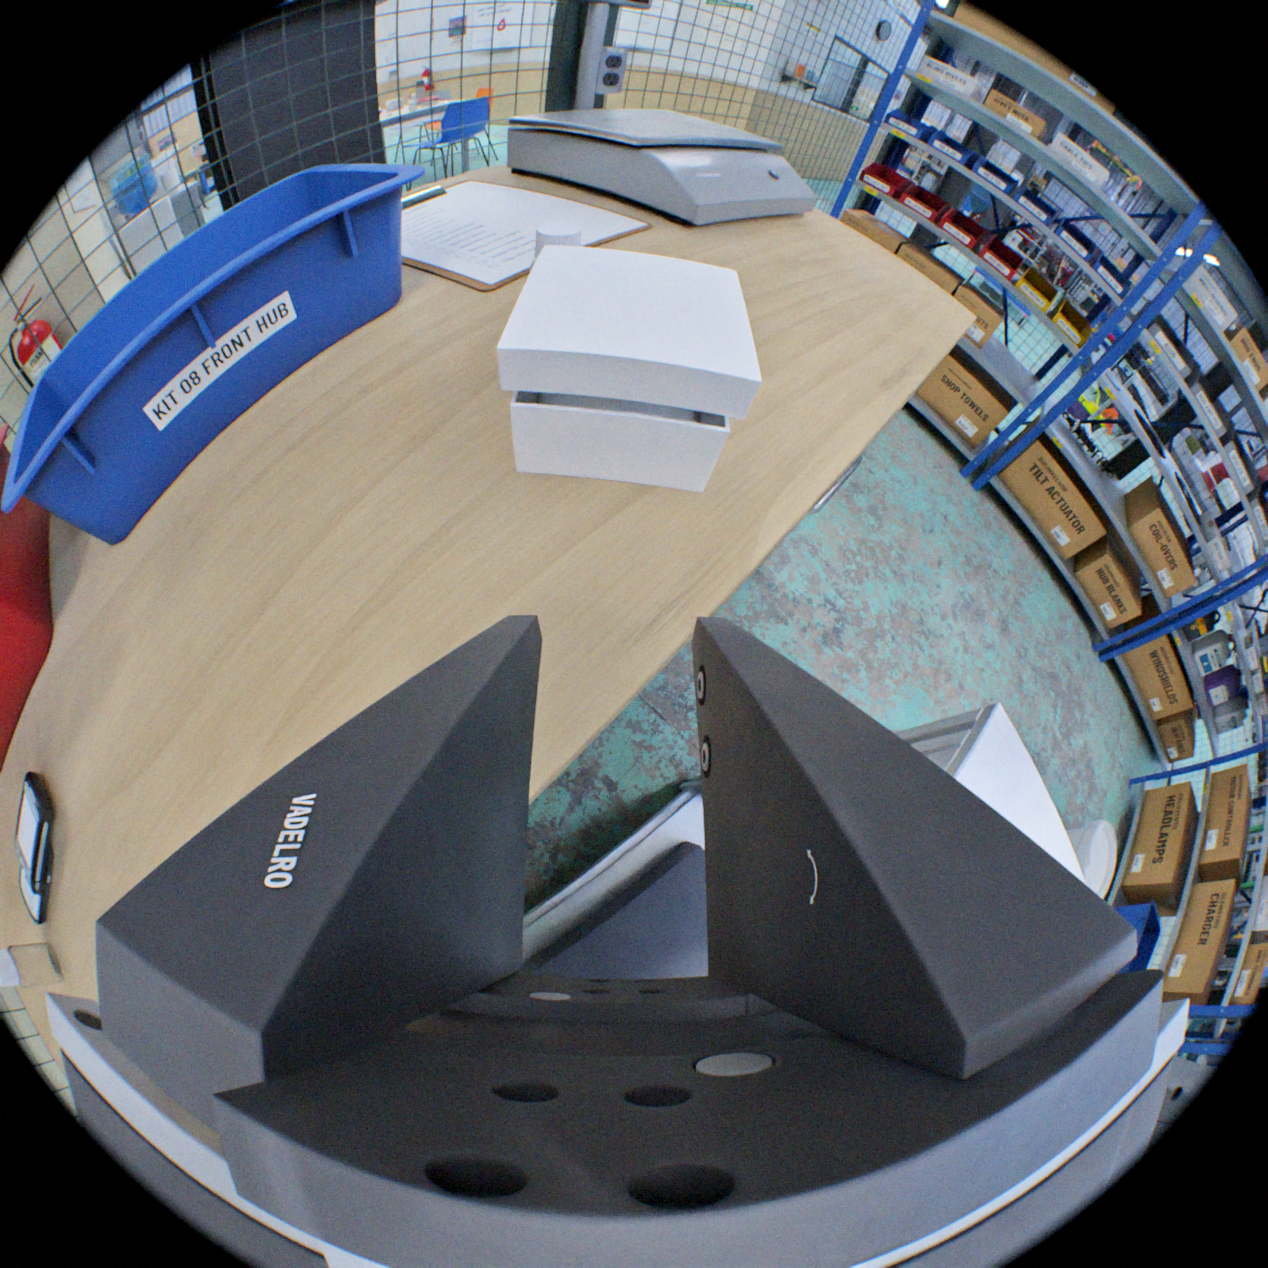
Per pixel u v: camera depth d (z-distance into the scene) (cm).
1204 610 78.7
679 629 22.2
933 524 145.7
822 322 33.2
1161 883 75.8
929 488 151.5
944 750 27.8
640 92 211.6
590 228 33.8
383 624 20.5
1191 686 102.5
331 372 25.1
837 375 30.5
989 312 102.2
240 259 13.1
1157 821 97.2
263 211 20.4
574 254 18.6
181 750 16.7
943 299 43.3
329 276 20.2
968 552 144.9
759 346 30.2
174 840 15.1
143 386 13.6
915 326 37.2
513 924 7.0
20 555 12.1
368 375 25.2
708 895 8.0
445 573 21.6
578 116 31.0
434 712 5.2
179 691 17.6
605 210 36.0
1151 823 100.5
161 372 14.3
